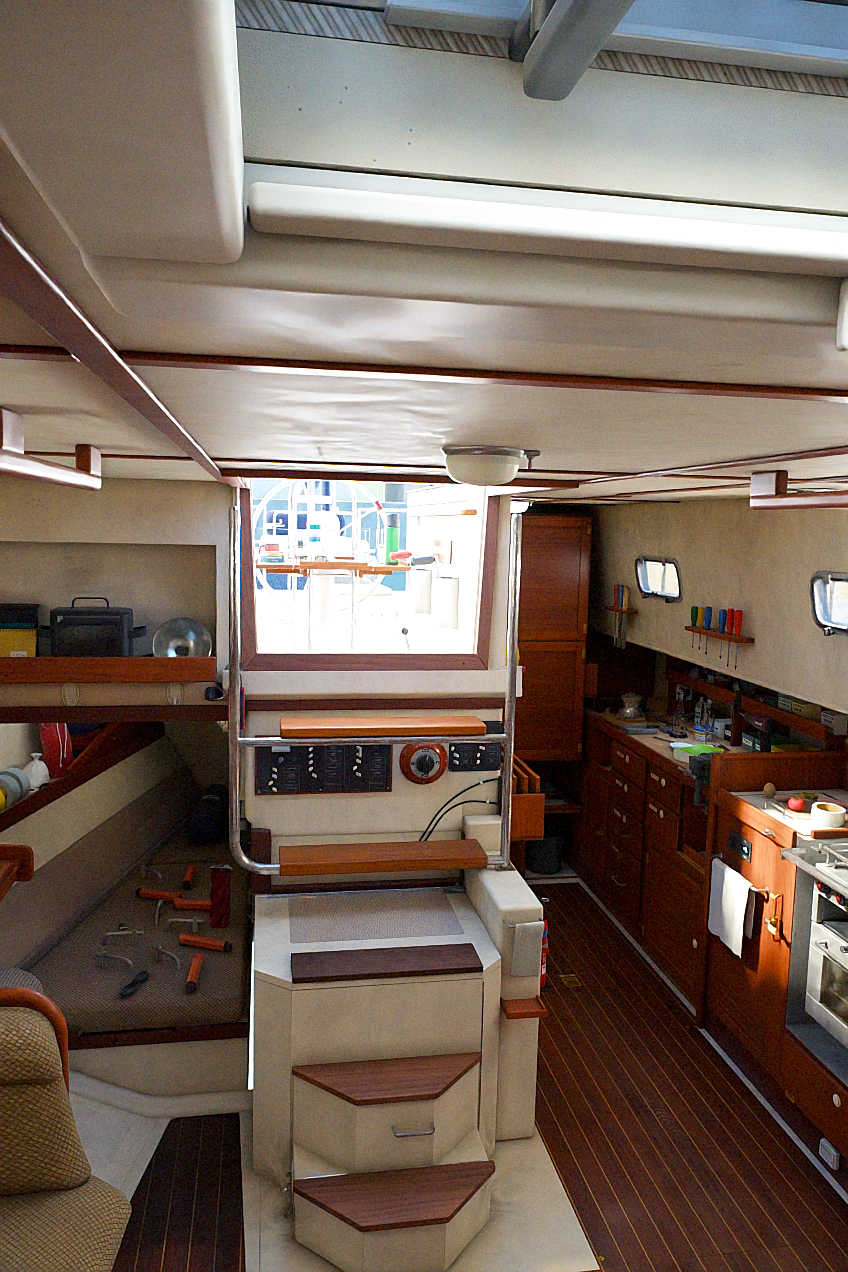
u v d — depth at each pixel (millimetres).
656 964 3862
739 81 332
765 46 320
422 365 699
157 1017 2789
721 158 334
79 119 193
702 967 3347
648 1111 2892
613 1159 2667
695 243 307
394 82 311
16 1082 1908
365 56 309
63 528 2812
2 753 3608
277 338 610
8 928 2995
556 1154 2683
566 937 4109
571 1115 2863
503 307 333
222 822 4442
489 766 3136
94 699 2889
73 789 3699
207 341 626
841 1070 2624
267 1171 2549
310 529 4771
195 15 153
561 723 4664
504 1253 2312
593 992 3626
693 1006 3529
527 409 944
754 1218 2451
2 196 351
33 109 189
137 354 667
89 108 188
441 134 316
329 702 3003
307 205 284
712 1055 3210
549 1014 3454
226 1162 2616
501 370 713
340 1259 2237
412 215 290
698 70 329
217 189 233
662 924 3777
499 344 612
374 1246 2196
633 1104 2925
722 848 3246
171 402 958
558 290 326
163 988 2855
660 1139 2760
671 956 3686
